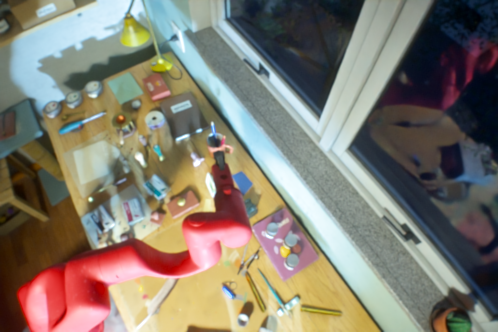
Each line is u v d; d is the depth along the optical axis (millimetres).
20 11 1030
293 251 998
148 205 1070
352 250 830
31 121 1409
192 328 887
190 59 1282
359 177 786
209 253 649
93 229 1018
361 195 791
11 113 1397
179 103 1276
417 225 690
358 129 704
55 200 1808
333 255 975
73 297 531
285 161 852
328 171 824
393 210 727
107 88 1324
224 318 905
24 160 1811
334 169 827
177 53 1424
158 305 910
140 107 1278
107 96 1302
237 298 935
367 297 899
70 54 1484
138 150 1177
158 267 633
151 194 1076
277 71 908
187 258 687
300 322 907
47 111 1212
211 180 1049
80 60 1546
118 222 1035
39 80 1482
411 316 653
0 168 1489
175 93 1322
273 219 1049
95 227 1009
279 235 1022
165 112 1250
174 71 1385
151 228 1030
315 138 858
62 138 1190
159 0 1245
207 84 1248
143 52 1754
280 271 966
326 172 822
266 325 900
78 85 1657
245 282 959
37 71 1438
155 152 1175
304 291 952
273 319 909
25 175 1823
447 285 672
